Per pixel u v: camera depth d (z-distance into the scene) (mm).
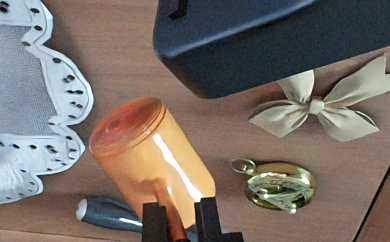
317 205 476
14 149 442
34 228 560
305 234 517
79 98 389
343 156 419
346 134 386
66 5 330
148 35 343
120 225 490
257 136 410
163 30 185
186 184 238
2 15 335
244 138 414
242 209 493
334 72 352
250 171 431
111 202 498
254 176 432
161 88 379
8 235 577
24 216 542
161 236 191
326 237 518
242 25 167
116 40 349
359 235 509
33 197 512
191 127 410
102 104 399
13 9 329
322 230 509
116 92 387
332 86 362
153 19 333
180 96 384
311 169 436
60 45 357
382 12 155
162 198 221
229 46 171
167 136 231
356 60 343
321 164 430
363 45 165
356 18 158
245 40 168
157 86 378
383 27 159
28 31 344
